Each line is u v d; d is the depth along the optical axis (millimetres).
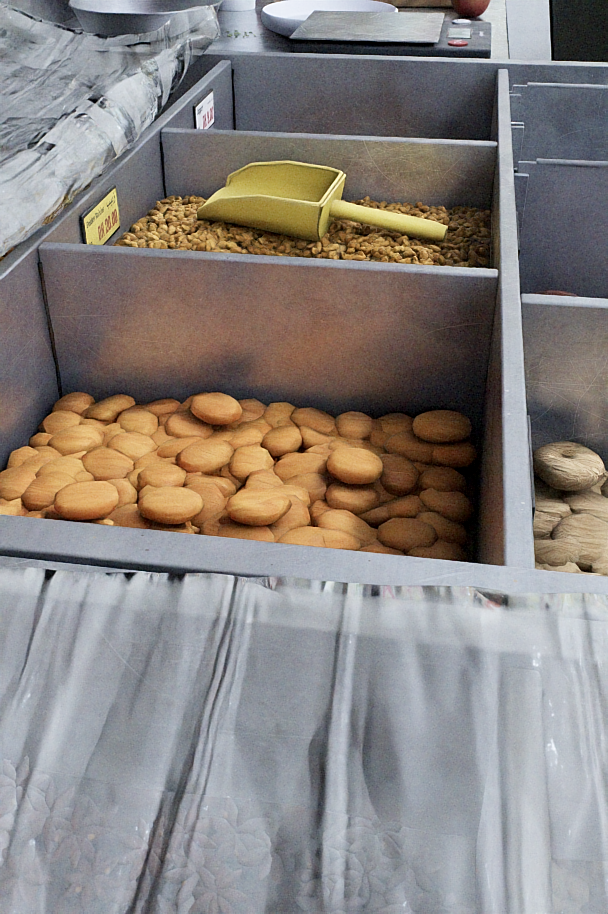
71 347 669
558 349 572
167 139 866
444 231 771
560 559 521
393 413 645
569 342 568
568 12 2196
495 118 955
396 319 616
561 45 2260
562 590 339
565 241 789
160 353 659
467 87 1072
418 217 822
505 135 837
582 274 802
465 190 846
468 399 639
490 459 506
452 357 624
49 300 651
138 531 367
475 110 1084
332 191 783
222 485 575
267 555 355
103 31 1231
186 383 669
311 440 614
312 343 636
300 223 776
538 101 978
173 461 602
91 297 644
